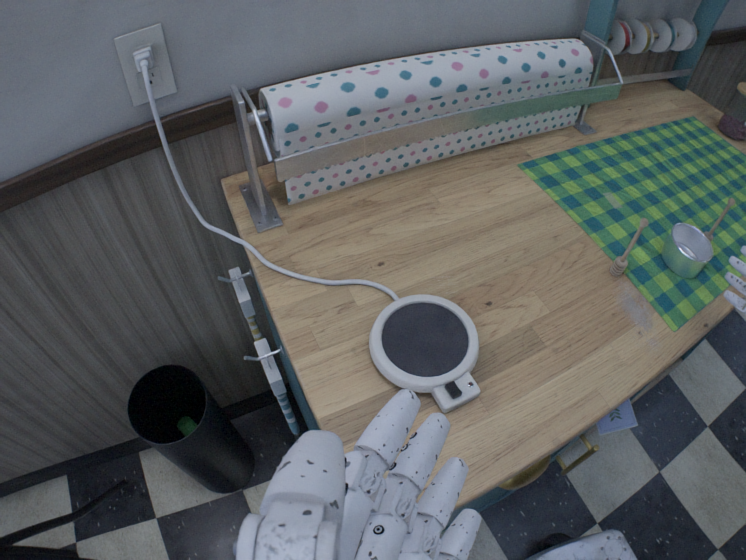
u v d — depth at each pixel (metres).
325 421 0.484
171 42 0.550
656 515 1.134
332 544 0.057
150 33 0.520
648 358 0.524
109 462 1.259
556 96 0.662
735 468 1.203
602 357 0.529
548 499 1.211
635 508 1.158
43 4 0.427
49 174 0.573
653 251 0.643
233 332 1.076
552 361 0.528
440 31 0.731
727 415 1.329
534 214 0.693
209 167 0.730
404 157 0.710
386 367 0.501
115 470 1.244
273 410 1.416
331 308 0.580
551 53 0.694
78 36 0.474
